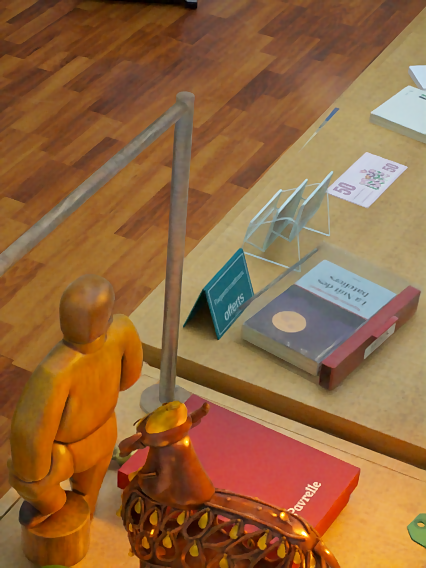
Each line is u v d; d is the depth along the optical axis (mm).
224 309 1664
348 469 1450
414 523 1455
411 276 1790
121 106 3973
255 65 4237
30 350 3057
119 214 3519
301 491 1419
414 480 1511
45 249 3373
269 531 1173
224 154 3793
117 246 3404
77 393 1278
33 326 3127
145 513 1223
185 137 1371
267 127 3931
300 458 1459
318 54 4330
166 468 1197
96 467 1370
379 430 1544
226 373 1608
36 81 4063
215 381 1621
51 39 4292
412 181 1981
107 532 1418
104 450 1355
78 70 4135
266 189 1936
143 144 1285
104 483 1476
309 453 1466
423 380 1620
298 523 1179
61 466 1303
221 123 3931
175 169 1395
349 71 4250
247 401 1615
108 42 4299
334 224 1876
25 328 3119
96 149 3770
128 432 1544
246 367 1618
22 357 3036
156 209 3549
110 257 3364
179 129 1366
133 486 1234
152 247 3410
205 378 1627
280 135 3899
